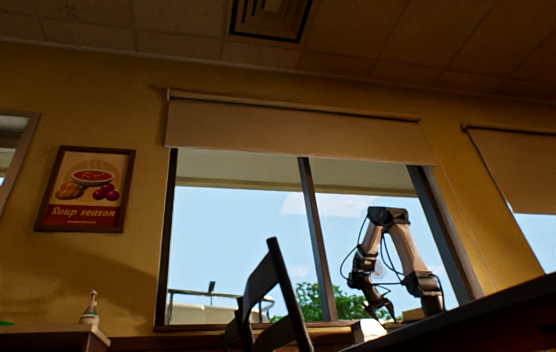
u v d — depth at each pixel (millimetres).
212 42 2409
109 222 1708
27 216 1651
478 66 2726
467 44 2546
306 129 2296
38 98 2064
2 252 1539
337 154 2222
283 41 2432
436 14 2327
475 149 2561
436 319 709
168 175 2014
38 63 2224
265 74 2588
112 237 1673
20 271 1509
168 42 2387
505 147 2602
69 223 1666
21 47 2276
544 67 2777
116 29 2279
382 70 2706
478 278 1933
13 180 1728
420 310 1258
